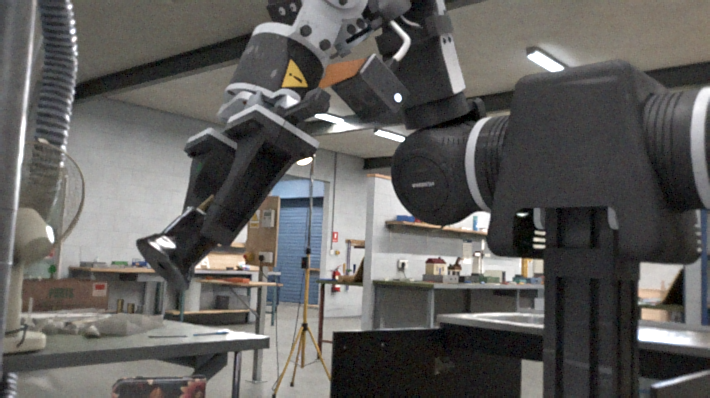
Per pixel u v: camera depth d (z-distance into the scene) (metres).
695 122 0.495
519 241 0.626
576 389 0.553
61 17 2.045
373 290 6.742
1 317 1.420
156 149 9.708
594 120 0.535
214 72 7.631
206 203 0.419
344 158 12.914
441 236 7.738
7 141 1.430
